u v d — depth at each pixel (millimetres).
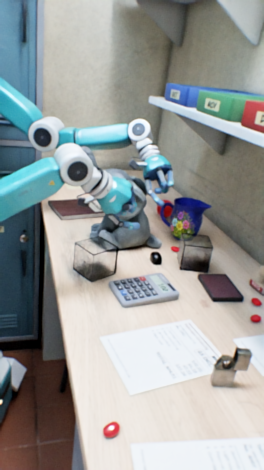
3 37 1189
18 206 729
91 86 1739
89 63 1696
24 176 719
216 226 1353
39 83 1267
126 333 762
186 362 704
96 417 577
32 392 1524
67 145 754
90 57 1687
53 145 1147
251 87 1156
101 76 1732
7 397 1331
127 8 1641
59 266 978
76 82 1716
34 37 1210
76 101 1750
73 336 739
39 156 1368
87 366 671
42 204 1367
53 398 1508
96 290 895
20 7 1167
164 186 1055
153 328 785
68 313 804
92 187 768
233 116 810
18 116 1134
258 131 713
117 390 629
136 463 516
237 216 1236
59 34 1619
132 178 1101
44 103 1720
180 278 989
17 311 1622
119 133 1114
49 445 1325
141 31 1694
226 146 1297
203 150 1457
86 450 527
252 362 724
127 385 639
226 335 793
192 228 1166
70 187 1577
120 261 1038
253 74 1146
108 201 798
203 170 1458
